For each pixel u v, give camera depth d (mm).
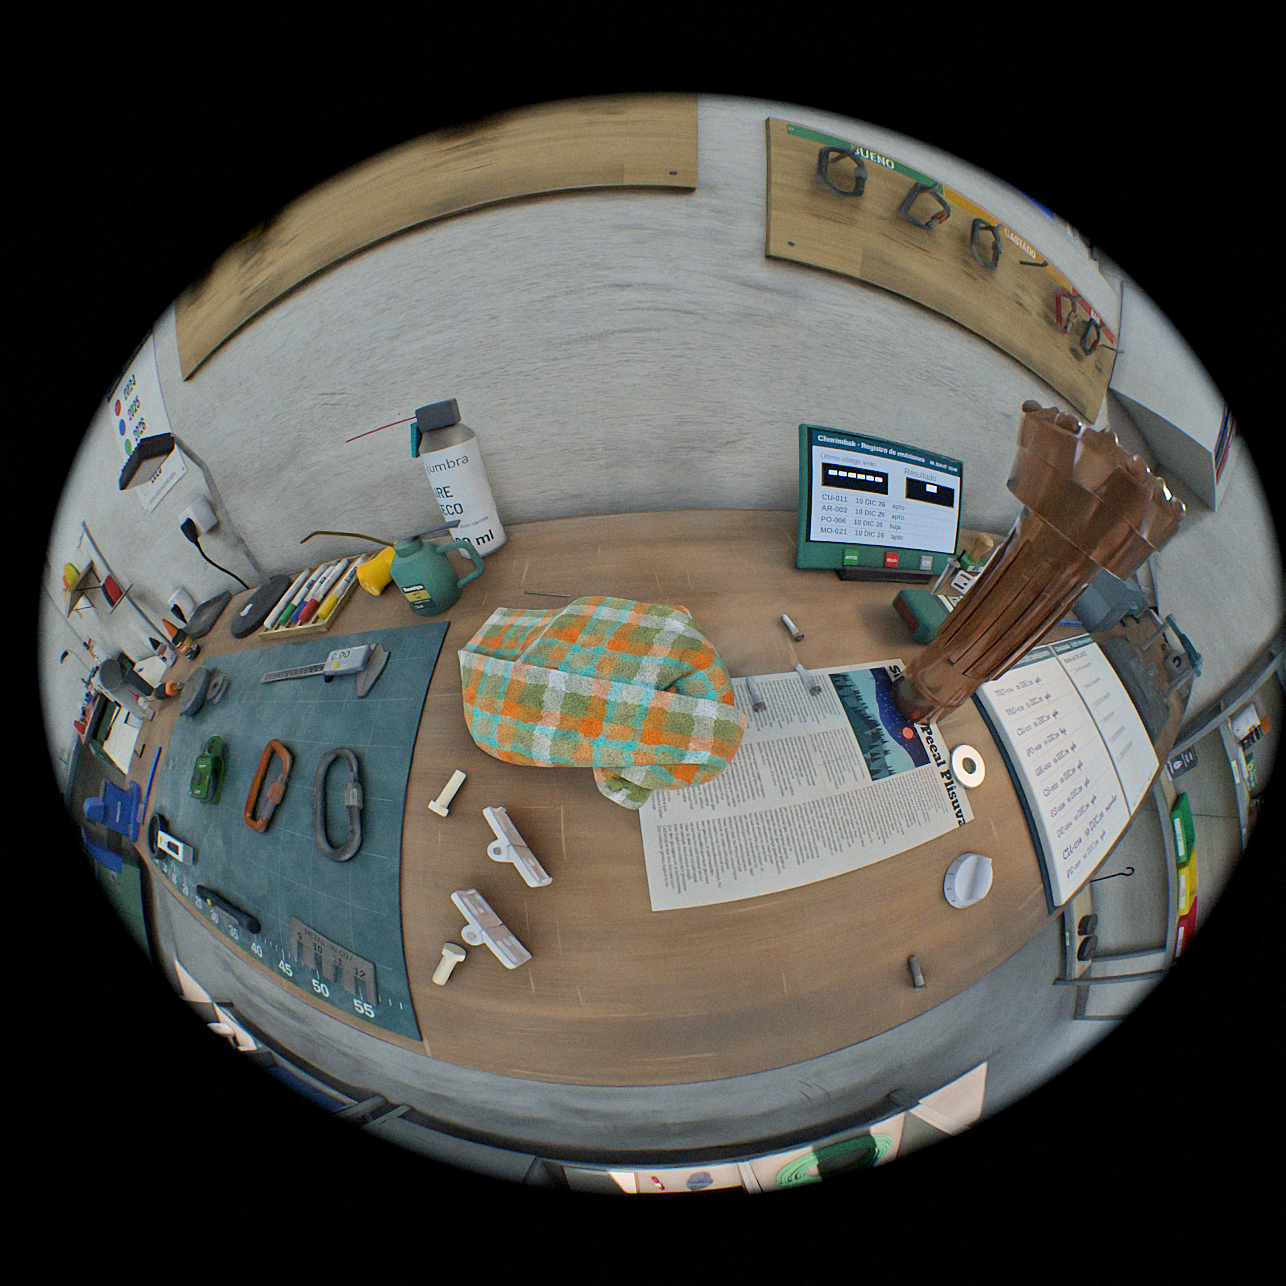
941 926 131
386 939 120
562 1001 115
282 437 234
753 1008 112
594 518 452
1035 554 114
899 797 205
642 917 161
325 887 133
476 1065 59
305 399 208
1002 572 140
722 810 208
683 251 174
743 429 390
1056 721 219
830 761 229
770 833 196
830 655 297
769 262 182
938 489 321
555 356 281
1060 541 96
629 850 192
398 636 304
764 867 181
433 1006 92
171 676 233
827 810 204
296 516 348
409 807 197
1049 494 85
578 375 307
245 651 284
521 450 380
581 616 259
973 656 176
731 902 167
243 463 225
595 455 404
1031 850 151
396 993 89
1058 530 88
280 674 259
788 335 272
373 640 301
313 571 397
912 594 301
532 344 262
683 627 249
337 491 346
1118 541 60
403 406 282
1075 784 168
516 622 302
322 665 271
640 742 199
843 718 252
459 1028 83
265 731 213
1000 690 250
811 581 367
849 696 266
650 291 222
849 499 328
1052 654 281
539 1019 102
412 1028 69
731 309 245
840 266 166
